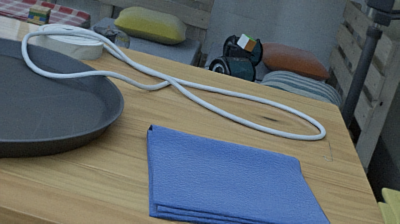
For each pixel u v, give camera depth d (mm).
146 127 636
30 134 535
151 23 3105
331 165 668
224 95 808
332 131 783
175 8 3454
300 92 2556
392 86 2352
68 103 628
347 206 577
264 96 852
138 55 885
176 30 3116
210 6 3454
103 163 533
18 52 725
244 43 2828
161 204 476
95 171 515
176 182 517
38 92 635
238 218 489
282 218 503
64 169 503
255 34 3667
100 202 469
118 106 613
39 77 678
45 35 787
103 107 644
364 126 2411
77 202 459
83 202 462
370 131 2421
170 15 3301
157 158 552
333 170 656
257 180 568
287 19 3650
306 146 705
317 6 3568
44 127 557
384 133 2867
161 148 575
